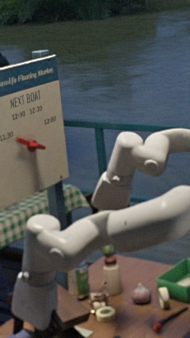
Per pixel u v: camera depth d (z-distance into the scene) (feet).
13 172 6.656
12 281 14.011
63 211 7.302
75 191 11.967
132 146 6.094
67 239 4.728
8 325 6.683
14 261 14.992
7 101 6.629
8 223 10.607
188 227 4.358
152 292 7.064
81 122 13.608
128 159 6.121
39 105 7.002
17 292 5.065
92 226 4.946
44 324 4.961
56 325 4.984
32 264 4.891
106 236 4.921
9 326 6.662
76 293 7.027
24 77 6.838
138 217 4.388
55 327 5.080
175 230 4.269
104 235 4.928
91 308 6.856
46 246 4.760
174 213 4.284
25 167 6.796
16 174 6.688
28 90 6.878
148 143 6.231
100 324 6.527
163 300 6.640
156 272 7.515
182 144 6.314
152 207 4.358
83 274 7.030
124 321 6.538
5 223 10.558
